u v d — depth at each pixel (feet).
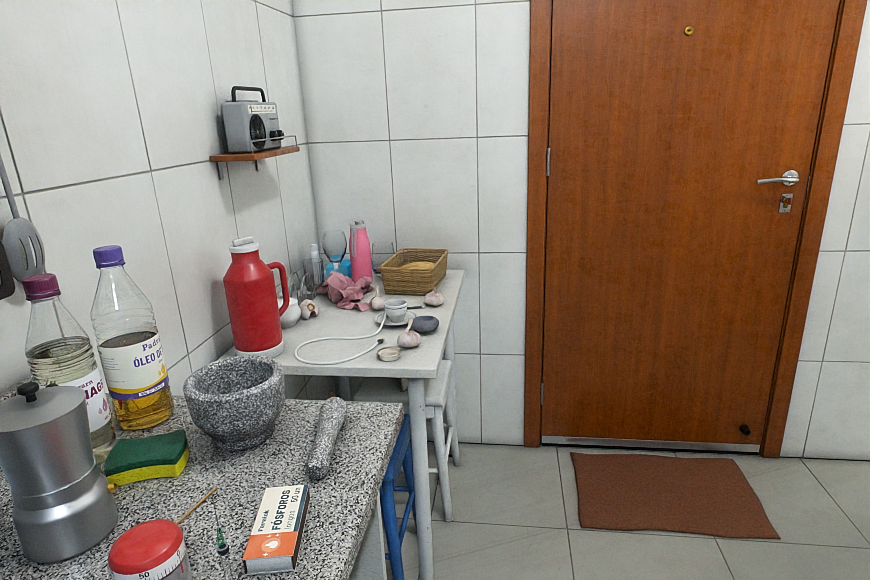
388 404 2.714
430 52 5.807
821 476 6.399
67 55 2.889
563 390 6.879
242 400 2.248
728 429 6.750
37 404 1.749
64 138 2.872
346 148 6.257
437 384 5.832
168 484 2.186
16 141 2.594
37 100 2.708
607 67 5.630
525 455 7.006
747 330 6.319
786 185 5.757
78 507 1.818
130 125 3.370
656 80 5.608
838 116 5.457
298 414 2.657
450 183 6.227
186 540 1.891
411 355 4.246
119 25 3.271
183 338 3.924
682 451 6.922
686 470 6.567
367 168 6.299
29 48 2.662
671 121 5.713
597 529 5.742
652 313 6.405
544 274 6.427
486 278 6.536
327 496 2.079
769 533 5.565
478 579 5.195
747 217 5.920
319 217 6.567
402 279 5.562
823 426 6.571
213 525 1.955
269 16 5.290
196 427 2.582
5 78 2.536
